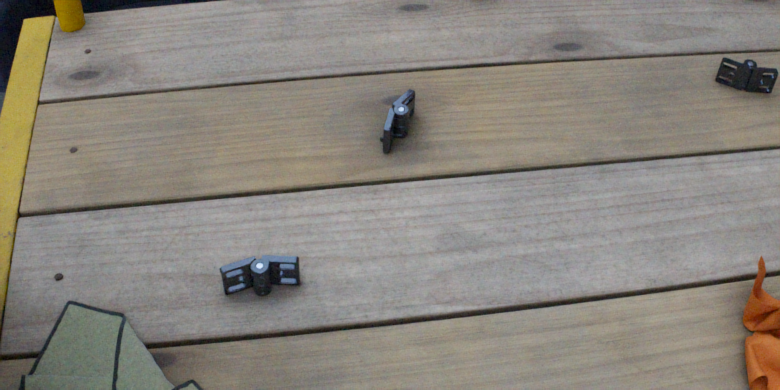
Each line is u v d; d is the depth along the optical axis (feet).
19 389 2.808
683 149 3.723
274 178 3.518
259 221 3.368
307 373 2.927
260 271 3.041
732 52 4.237
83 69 3.937
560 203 3.488
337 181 3.521
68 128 3.672
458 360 2.984
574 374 2.959
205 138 3.657
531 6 4.377
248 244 3.290
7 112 3.729
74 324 3.005
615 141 3.738
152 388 2.792
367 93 3.881
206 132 3.682
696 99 3.952
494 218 3.422
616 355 3.014
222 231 3.327
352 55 4.055
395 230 3.363
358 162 3.594
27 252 3.216
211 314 3.071
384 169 3.573
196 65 3.974
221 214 3.384
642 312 3.141
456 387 2.912
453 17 4.284
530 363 2.984
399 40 4.143
